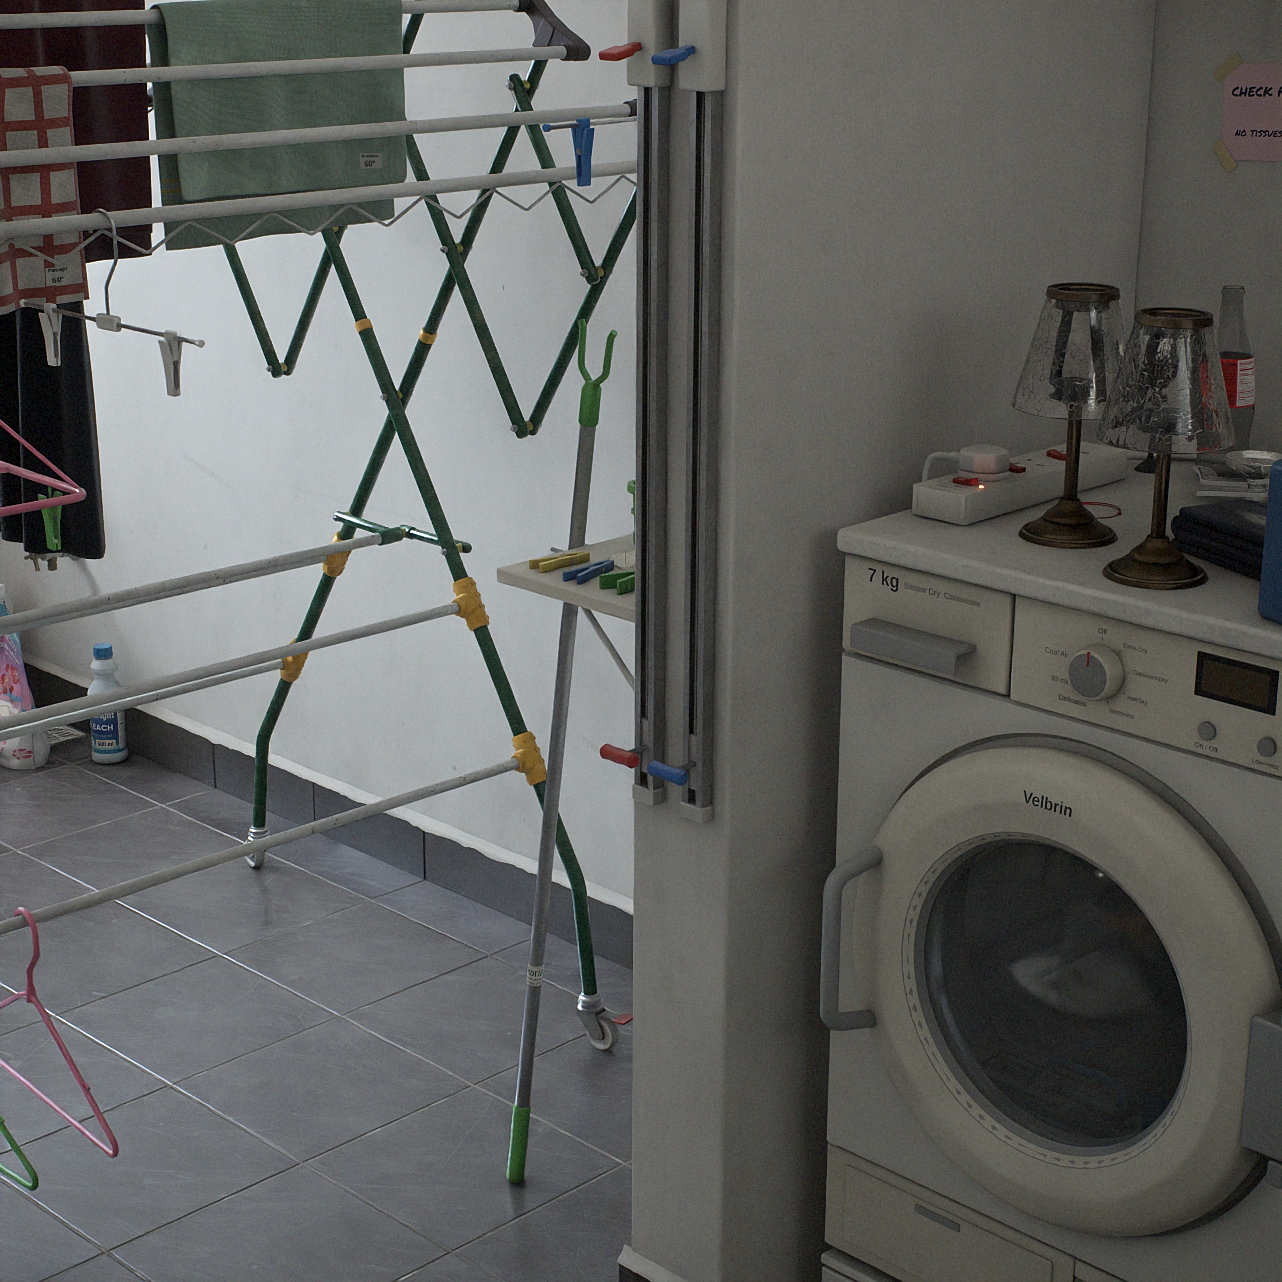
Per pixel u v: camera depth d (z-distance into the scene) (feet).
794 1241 8.857
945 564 7.499
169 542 14.281
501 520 12.065
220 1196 9.950
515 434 11.848
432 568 12.546
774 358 7.679
